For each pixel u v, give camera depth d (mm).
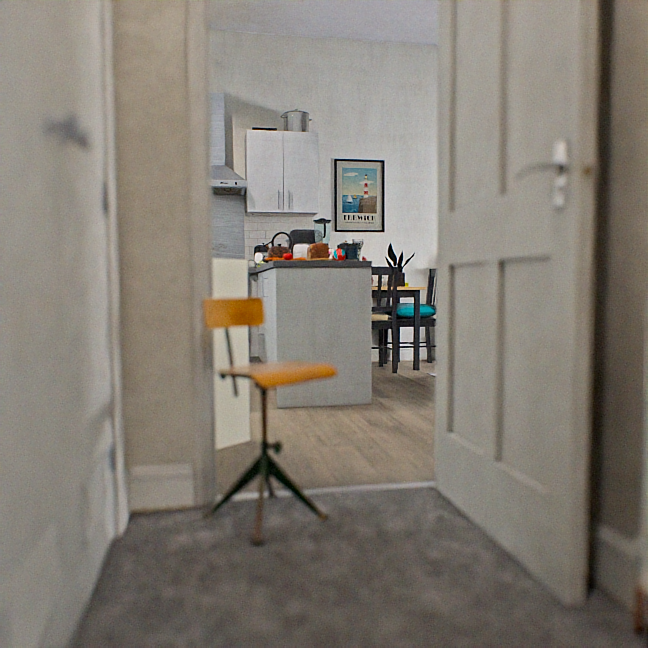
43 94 1107
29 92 1021
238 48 5550
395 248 5946
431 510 2003
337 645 1250
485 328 1780
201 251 1992
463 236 1924
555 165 1360
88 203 1497
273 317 3861
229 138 5588
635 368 1369
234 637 1280
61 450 1194
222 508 2031
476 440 1886
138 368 1992
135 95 1935
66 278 1260
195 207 1978
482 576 1544
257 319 2069
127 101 1932
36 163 1056
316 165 5420
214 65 5521
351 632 1297
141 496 2001
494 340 1724
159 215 1973
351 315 3755
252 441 2912
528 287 1558
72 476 1280
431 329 6069
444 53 2050
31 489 995
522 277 1588
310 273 3691
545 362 1484
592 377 1527
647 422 1201
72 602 1261
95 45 1620
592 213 1325
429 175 5961
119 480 1791
